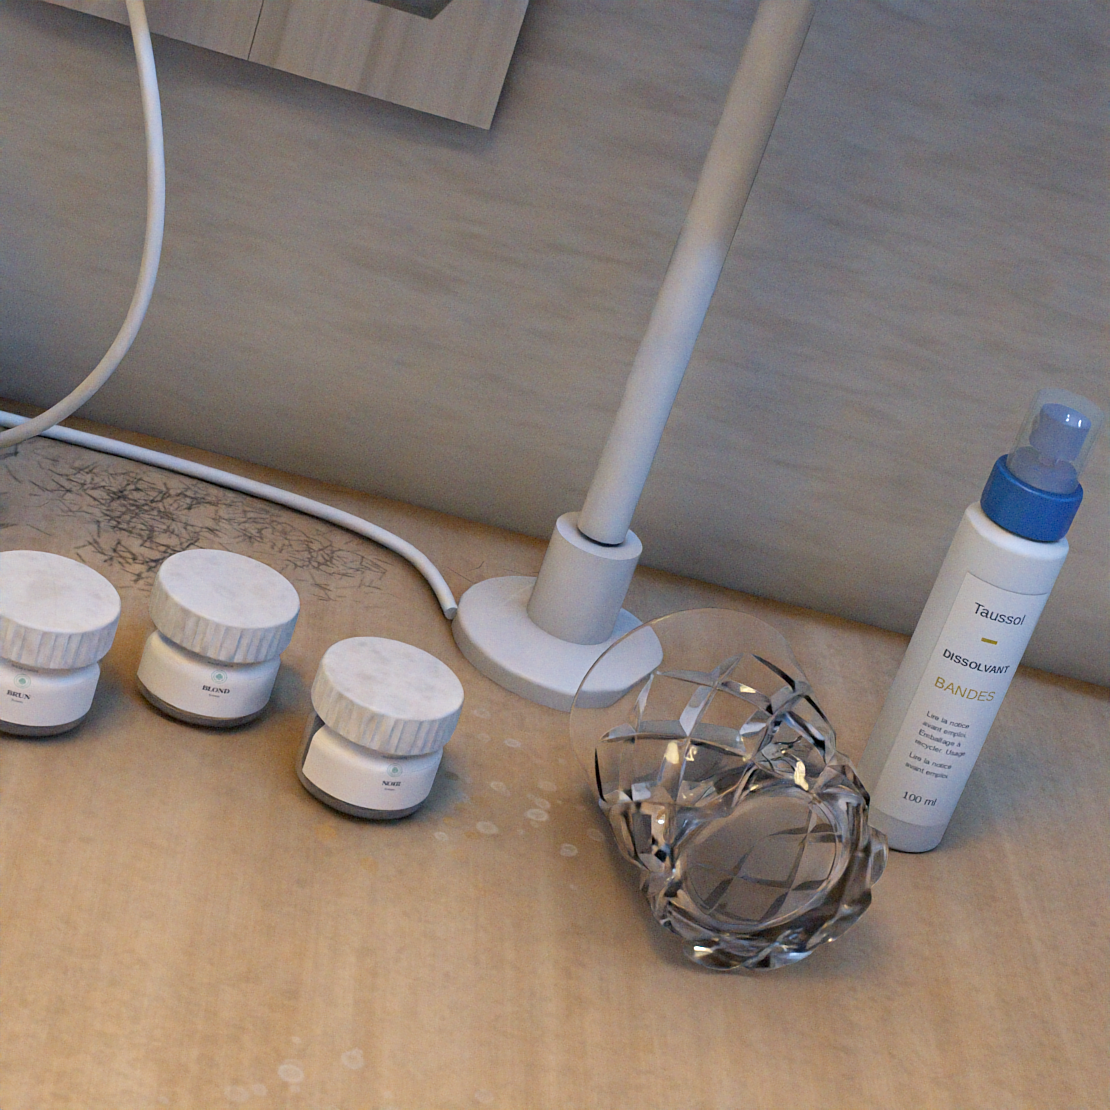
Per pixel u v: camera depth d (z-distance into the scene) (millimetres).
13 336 1076
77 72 1029
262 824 891
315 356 1083
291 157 1046
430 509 1114
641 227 1062
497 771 959
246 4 1005
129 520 1030
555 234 1062
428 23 1010
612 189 1055
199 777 903
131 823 870
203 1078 779
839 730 1055
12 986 788
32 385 1085
